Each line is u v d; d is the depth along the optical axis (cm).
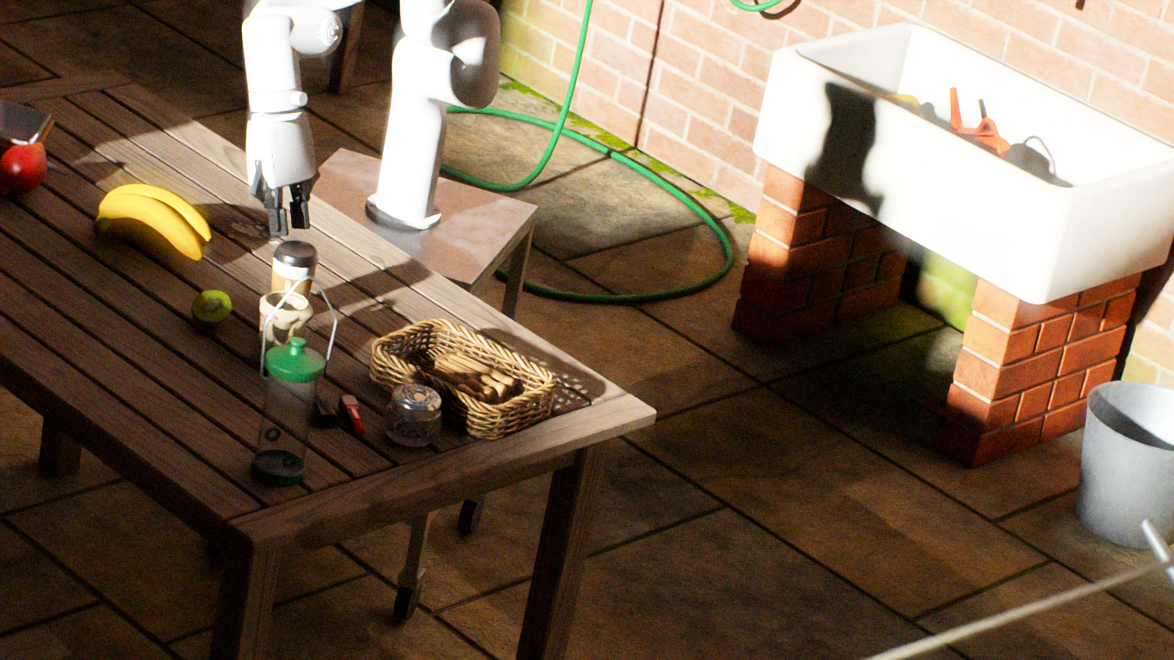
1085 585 569.2
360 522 411.5
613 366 613.9
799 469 589.4
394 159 497.6
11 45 703.4
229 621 402.2
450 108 713.8
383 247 472.5
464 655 509.2
